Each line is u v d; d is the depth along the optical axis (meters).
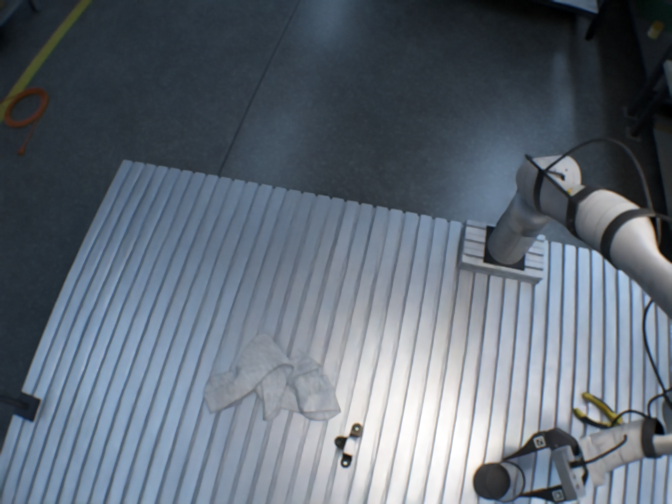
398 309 1.099
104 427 0.968
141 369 1.029
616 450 0.707
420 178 2.209
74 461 0.930
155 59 2.578
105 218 1.209
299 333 1.072
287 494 0.920
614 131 2.368
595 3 2.528
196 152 2.272
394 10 2.765
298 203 1.236
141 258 1.154
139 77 2.514
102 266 1.141
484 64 2.561
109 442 0.954
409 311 1.097
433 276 1.135
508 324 1.082
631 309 1.100
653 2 2.636
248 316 1.101
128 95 2.453
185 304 1.109
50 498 0.890
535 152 2.288
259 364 1.029
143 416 0.983
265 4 2.790
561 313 1.106
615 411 0.995
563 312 1.095
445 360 1.058
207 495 0.914
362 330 1.089
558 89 2.492
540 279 1.098
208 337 1.078
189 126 2.346
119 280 1.134
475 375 1.042
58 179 2.209
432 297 1.112
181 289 1.116
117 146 2.295
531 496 0.820
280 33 2.661
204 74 2.513
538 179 0.802
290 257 1.155
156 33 2.685
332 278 1.132
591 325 1.081
